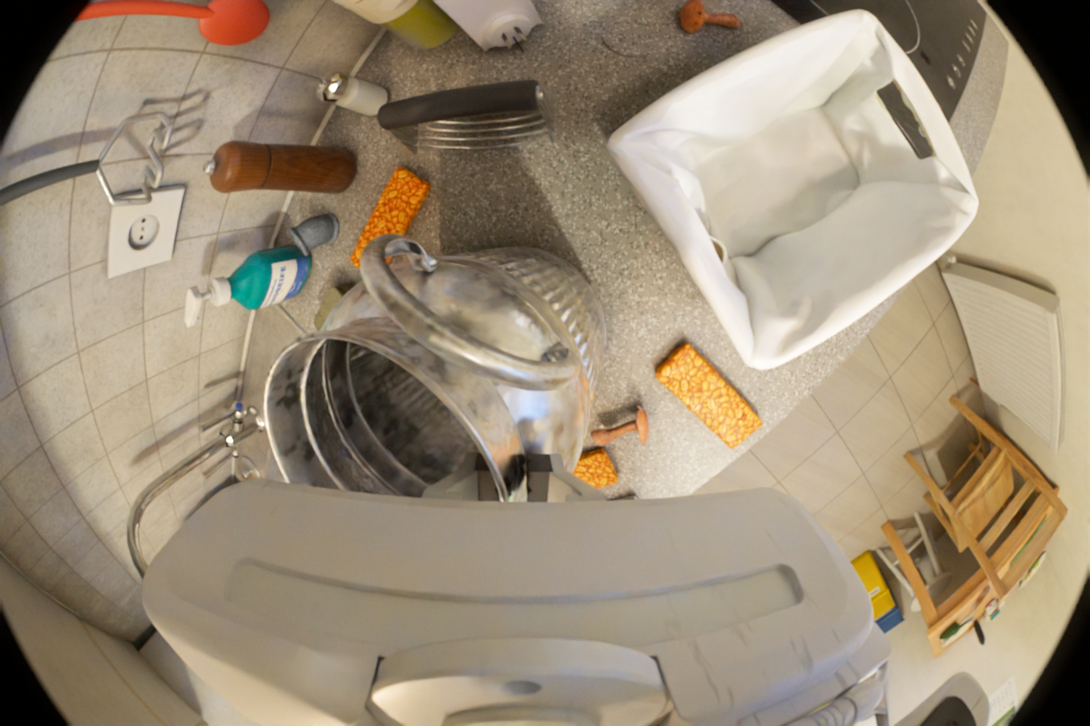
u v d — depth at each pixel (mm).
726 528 92
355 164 325
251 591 58
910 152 127
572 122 272
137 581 365
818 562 72
